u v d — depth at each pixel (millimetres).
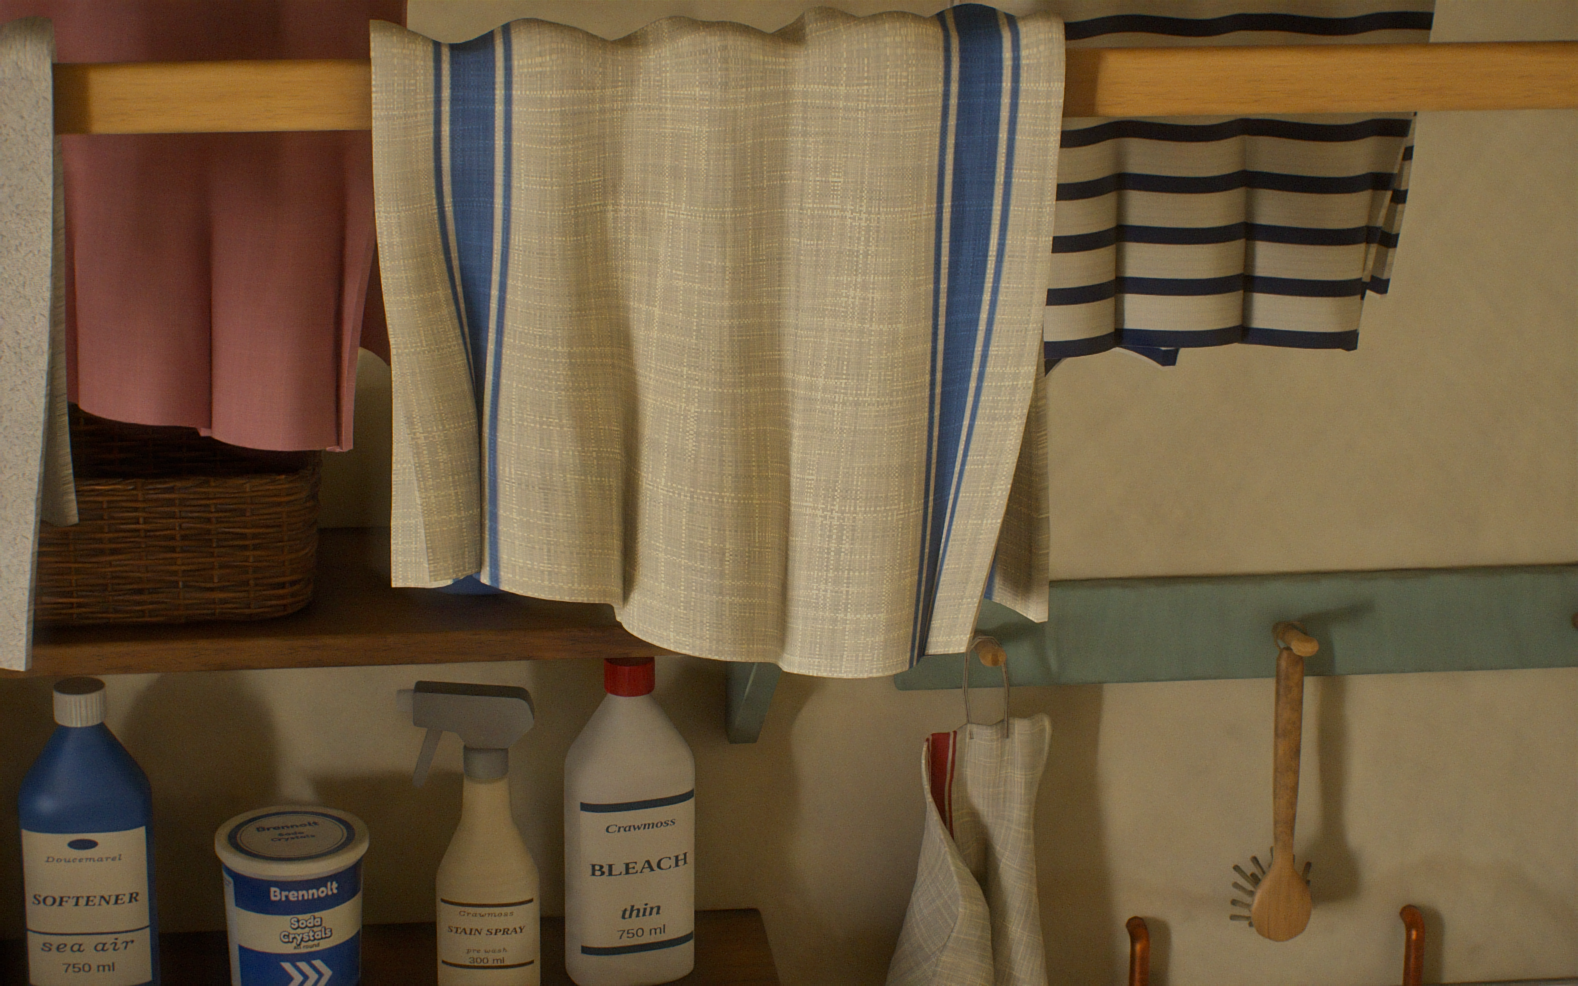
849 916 3039
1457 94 1807
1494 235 2929
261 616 2683
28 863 2779
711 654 1803
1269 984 3103
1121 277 2208
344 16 2115
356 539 2858
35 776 2766
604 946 2864
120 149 2109
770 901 3027
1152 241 2185
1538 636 3015
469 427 1774
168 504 2640
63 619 2663
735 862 3013
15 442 1756
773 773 2993
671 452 1784
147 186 2110
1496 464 2988
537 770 2968
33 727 2908
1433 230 2922
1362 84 1800
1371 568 3002
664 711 2966
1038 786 2946
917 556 1822
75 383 2164
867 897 3036
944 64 1758
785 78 1757
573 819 2843
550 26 1743
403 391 1748
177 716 2919
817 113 1761
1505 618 3007
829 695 2979
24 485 1758
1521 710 3055
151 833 2794
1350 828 3069
